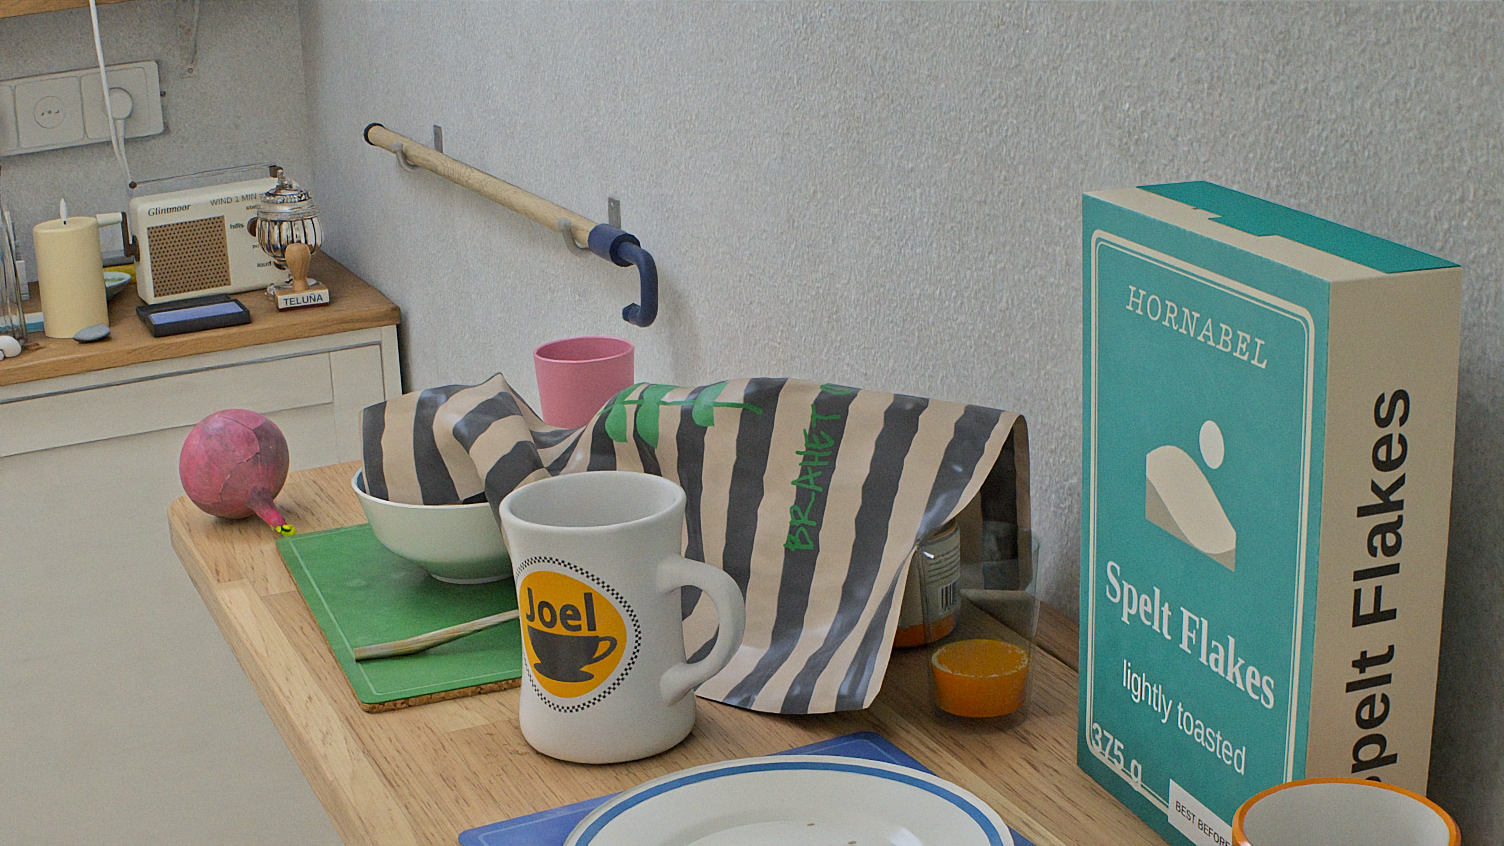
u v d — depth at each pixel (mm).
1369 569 793
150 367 2361
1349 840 775
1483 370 836
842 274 1383
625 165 1714
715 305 1593
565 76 1810
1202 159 992
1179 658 901
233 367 2404
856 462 1128
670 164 1624
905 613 1143
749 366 1554
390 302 2450
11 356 2327
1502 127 794
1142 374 890
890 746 1033
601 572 1006
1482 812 885
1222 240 812
